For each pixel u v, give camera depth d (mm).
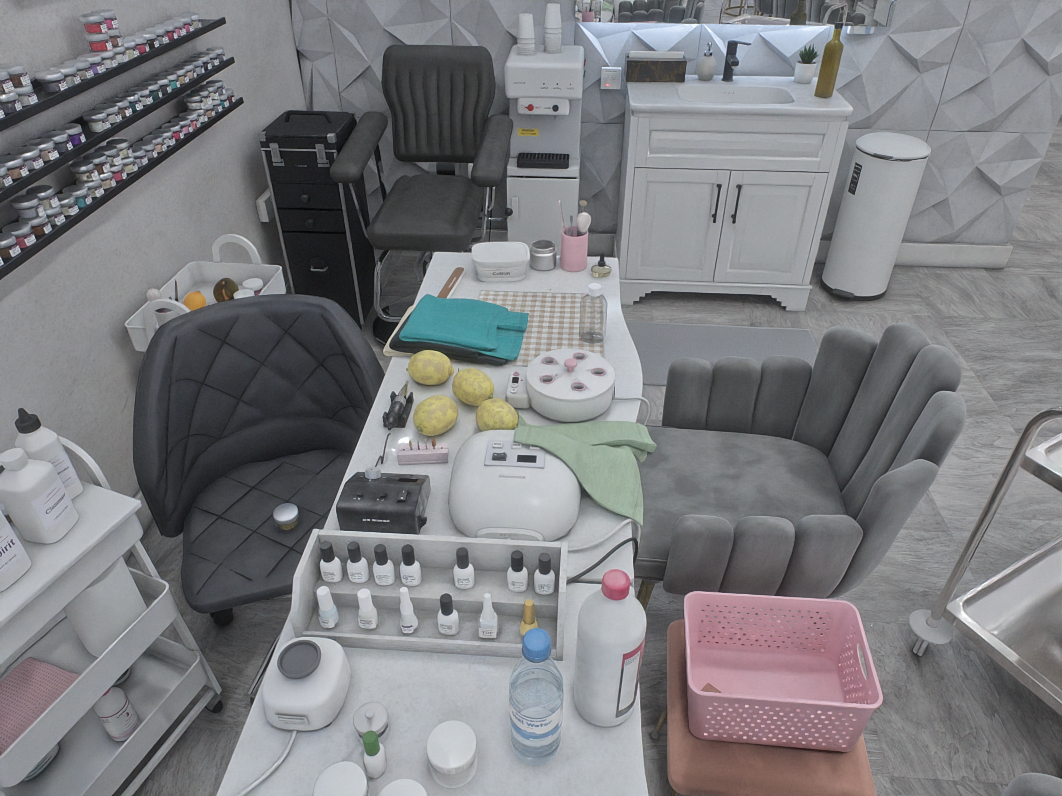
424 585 1100
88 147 1781
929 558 2183
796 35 3149
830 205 3556
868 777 1241
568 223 3273
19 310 1730
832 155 2934
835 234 3377
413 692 1005
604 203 3634
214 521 1695
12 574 1189
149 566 1514
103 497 1355
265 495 1756
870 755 1710
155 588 1544
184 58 2390
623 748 944
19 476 1196
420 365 1532
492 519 1195
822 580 1475
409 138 3008
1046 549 1924
